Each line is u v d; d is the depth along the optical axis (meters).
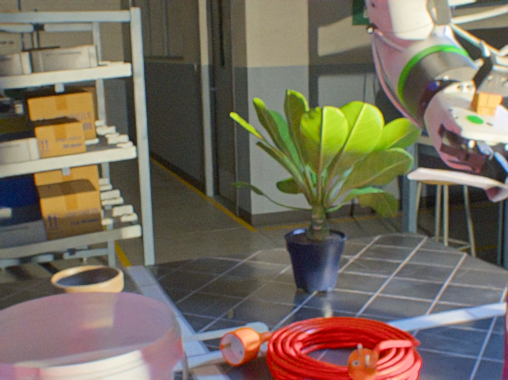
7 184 4.303
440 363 1.057
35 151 3.114
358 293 1.363
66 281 1.218
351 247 1.672
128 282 1.466
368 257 1.590
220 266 1.555
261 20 5.365
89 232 3.267
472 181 0.726
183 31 7.158
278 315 1.263
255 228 5.579
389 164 1.285
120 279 1.180
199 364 1.077
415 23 0.945
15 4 10.171
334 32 5.568
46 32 10.369
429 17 0.945
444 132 0.849
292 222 5.735
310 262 1.340
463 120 0.826
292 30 5.456
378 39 0.990
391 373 0.973
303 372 0.968
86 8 10.486
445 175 0.696
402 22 0.946
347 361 1.072
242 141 5.679
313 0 5.467
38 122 3.374
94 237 3.231
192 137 7.201
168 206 6.446
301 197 5.727
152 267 1.562
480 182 0.734
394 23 0.951
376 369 0.935
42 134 3.150
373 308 1.283
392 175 1.312
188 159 7.446
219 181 6.829
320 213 1.356
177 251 5.008
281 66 5.479
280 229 5.527
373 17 0.971
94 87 9.696
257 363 1.074
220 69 6.470
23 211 3.509
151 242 3.277
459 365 1.049
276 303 1.322
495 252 4.770
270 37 5.411
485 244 4.963
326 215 5.821
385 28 0.964
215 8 6.446
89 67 3.124
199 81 6.751
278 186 1.453
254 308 1.300
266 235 5.363
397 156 1.270
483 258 4.646
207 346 1.141
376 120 1.243
